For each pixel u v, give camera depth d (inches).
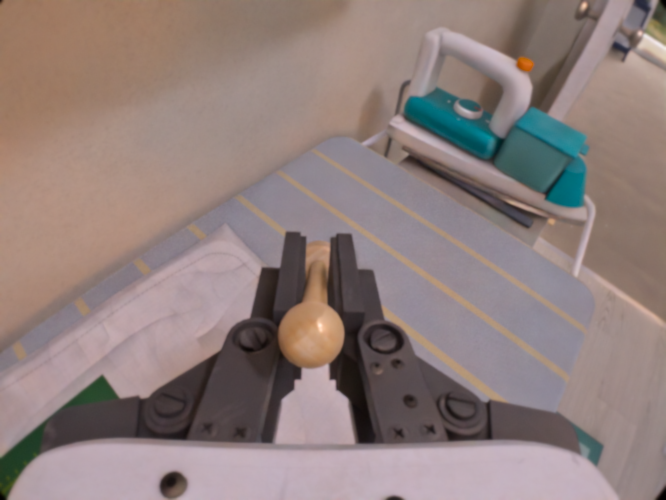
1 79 6.86
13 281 10.01
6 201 8.60
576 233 65.34
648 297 57.56
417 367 2.92
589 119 95.72
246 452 2.00
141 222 13.04
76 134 9.22
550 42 42.68
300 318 2.39
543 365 11.47
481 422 2.74
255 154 15.90
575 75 26.58
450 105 17.71
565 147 14.39
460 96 34.30
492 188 17.37
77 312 10.92
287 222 14.18
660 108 112.62
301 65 14.72
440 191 16.37
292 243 4.25
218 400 2.56
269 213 14.37
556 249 61.97
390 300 12.45
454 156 17.36
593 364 48.74
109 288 11.58
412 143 18.27
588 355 49.59
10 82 7.08
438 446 2.13
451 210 15.57
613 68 128.92
